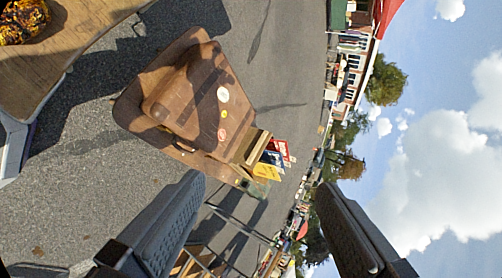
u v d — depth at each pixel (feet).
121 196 2.375
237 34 3.971
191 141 1.563
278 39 6.166
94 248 1.812
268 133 2.836
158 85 1.308
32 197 0.890
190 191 0.252
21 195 0.737
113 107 1.069
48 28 0.176
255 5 4.106
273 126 8.678
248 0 3.759
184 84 1.239
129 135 2.344
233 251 9.379
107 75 1.710
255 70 5.409
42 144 1.038
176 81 1.202
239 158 2.698
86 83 1.460
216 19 3.152
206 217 5.354
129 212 2.574
